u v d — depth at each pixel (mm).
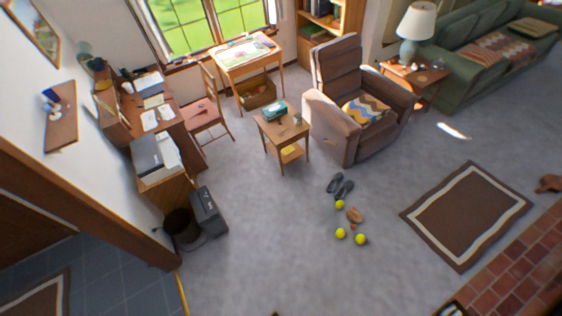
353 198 2356
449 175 2404
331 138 2394
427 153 2604
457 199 2246
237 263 2077
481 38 3016
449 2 2911
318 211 2305
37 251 2296
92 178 1411
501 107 2922
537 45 2913
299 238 2162
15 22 1466
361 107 2318
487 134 2689
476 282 1827
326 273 1965
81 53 1921
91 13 2310
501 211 2138
